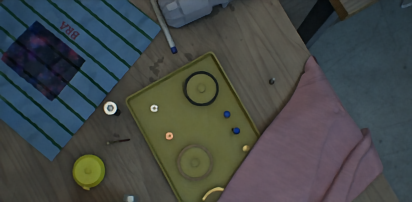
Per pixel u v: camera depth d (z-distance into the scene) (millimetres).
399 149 1586
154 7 724
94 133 704
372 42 1638
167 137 692
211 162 686
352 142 702
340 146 699
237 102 709
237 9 734
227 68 720
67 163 697
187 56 722
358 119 1599
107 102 711
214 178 693
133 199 459
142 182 694
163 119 705
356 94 1611
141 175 696
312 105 669
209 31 728
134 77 717
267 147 684
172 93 711
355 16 1650
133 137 704
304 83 697
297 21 1417
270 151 684
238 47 725
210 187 692
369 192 696
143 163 698
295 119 674
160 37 726
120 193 692
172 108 708
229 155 698
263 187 677
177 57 722
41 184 692
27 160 697
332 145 694
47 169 696
